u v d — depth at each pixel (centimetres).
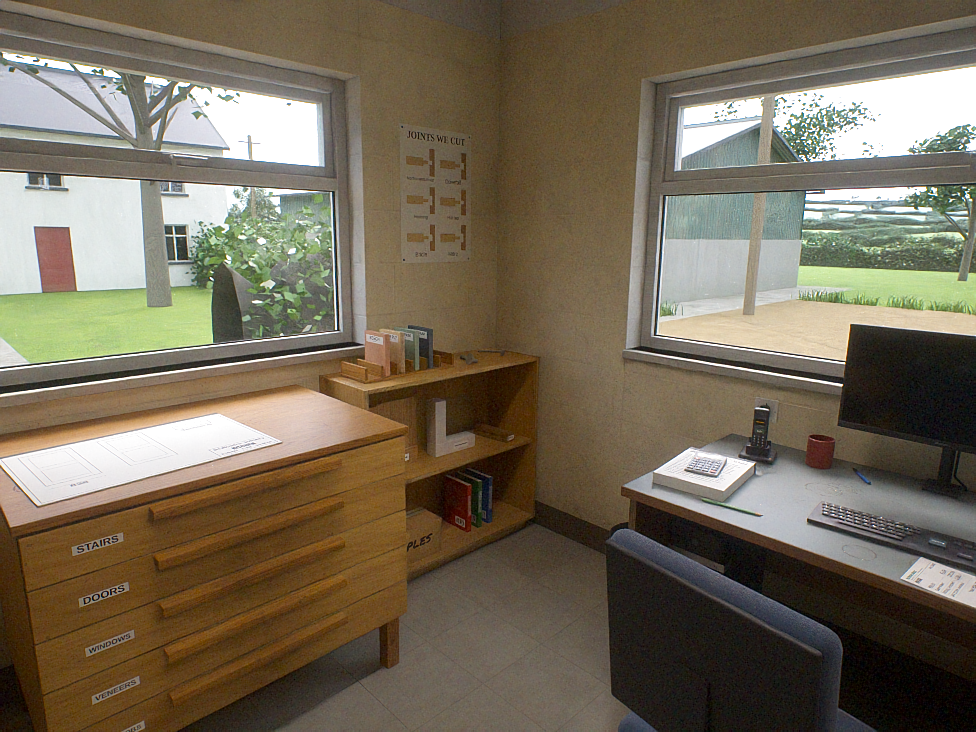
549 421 305.9
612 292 269.5
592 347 281.1
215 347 235.3
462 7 277.8
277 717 191.6
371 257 264.3
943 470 184.8
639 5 242.9
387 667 213.0
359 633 195.9
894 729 190.1
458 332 306.2
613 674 123.0
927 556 146.5
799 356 229.8
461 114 286.7
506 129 301.1
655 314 271.6
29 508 135.3
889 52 196.3
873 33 189.1
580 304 282.8
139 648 148.8
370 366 251.4
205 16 205.1
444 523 304.1
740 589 97.6
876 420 185.0
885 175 201.4
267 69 233.1
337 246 267.0
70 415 195.4
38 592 132.2
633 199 256.1
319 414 207.5
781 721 92.0
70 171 195.2
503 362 285.4
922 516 168.7
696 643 102.5
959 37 183.5
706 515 167.6
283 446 176.2
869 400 185.7
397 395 284.5
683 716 107.0
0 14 178.0
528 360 294.3
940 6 176.8
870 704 200.1
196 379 221.0
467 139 291.0
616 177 260.5
